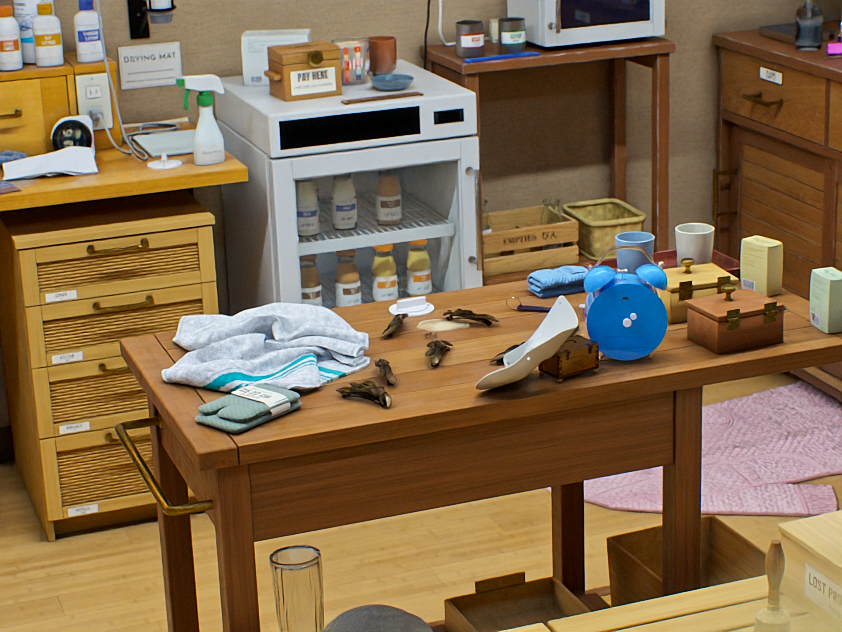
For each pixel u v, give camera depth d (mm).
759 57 4443
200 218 3786
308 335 2735
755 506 3909
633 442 2669
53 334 3755
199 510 2506
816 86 4244
